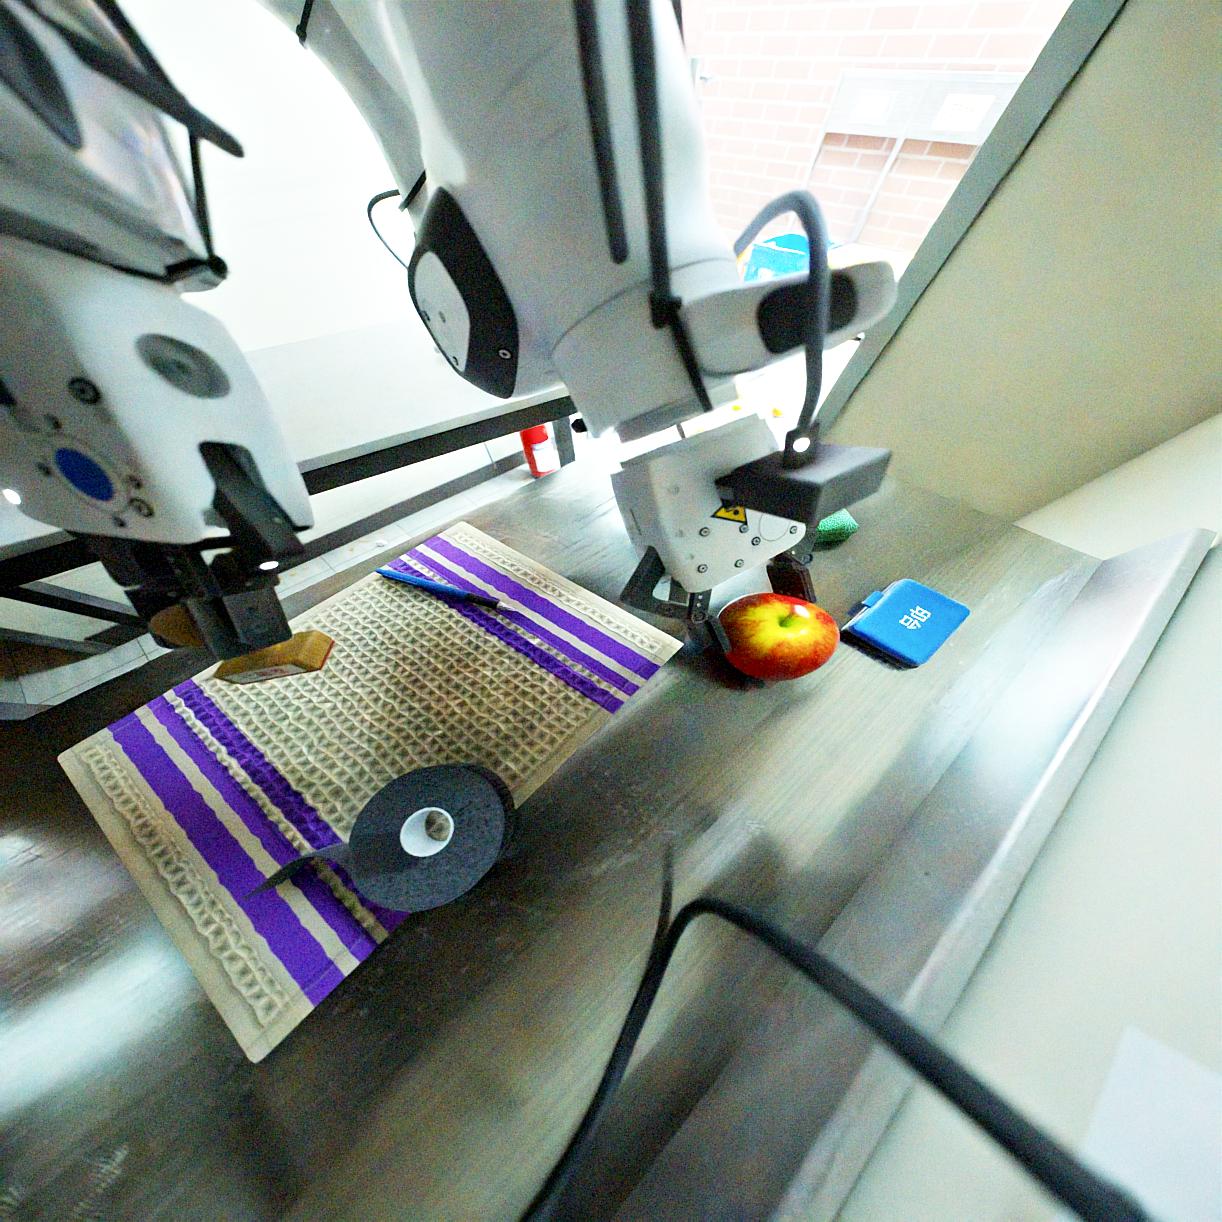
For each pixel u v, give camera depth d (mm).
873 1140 124
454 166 130
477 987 185
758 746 246
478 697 263
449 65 107
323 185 700
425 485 1366
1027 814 176
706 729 253
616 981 186
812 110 1921
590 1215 149
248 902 201
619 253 121
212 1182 154
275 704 261
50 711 262
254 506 134
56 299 95
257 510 134
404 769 237
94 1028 178
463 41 102
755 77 1960
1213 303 446
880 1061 134
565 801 229
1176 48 361
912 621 282
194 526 124
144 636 1143
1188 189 407
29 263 92
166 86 104
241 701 262
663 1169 151
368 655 281
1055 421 610
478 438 491
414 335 572
